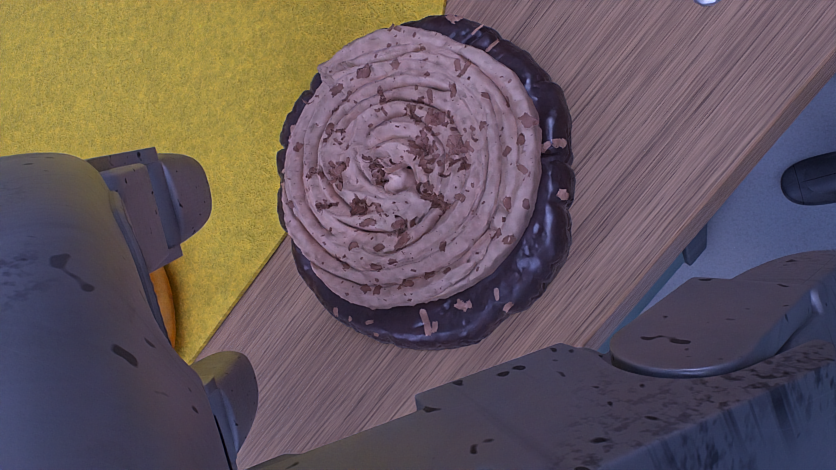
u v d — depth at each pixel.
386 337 0.204
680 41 0.197
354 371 0.227
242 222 0.251
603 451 0.050
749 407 0.054
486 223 0.186
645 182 0.196
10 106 0.318
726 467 0.054
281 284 0.244
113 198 0.075
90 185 0.069
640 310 0.895
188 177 0.158
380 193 0.197
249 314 0.248
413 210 0.196
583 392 0.060
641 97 0.200
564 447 0.052
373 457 0.055
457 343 0.197
